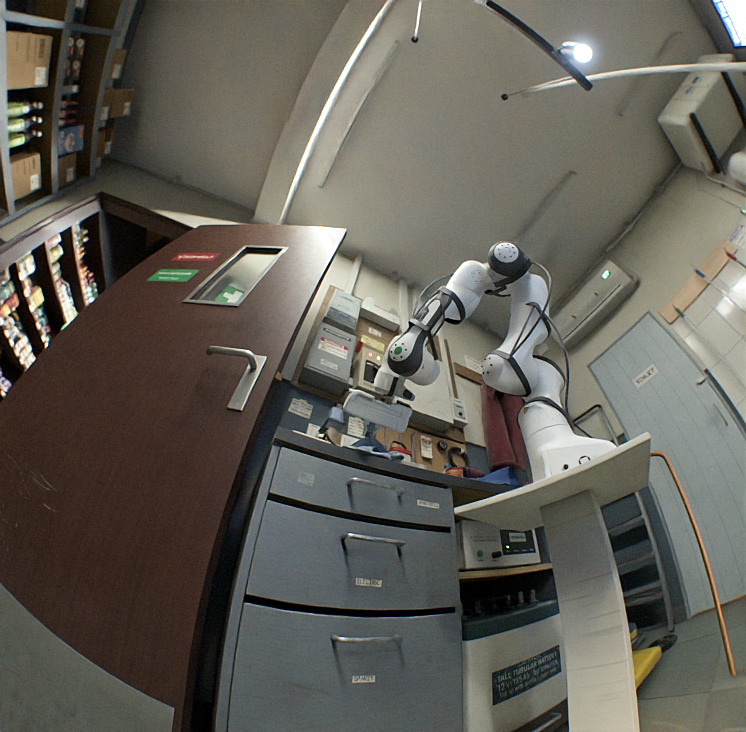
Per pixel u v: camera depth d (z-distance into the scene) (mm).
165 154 1600
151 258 1086
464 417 1497
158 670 160
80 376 523
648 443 282
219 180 1835
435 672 332
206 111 1428
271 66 1269
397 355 684
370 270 2312
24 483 259
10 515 190
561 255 2233
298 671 260
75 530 265
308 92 1313
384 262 2386
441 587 481
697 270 1195
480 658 388
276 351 724
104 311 745
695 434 1035
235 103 1427
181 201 1616
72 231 1238
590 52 483
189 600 273
